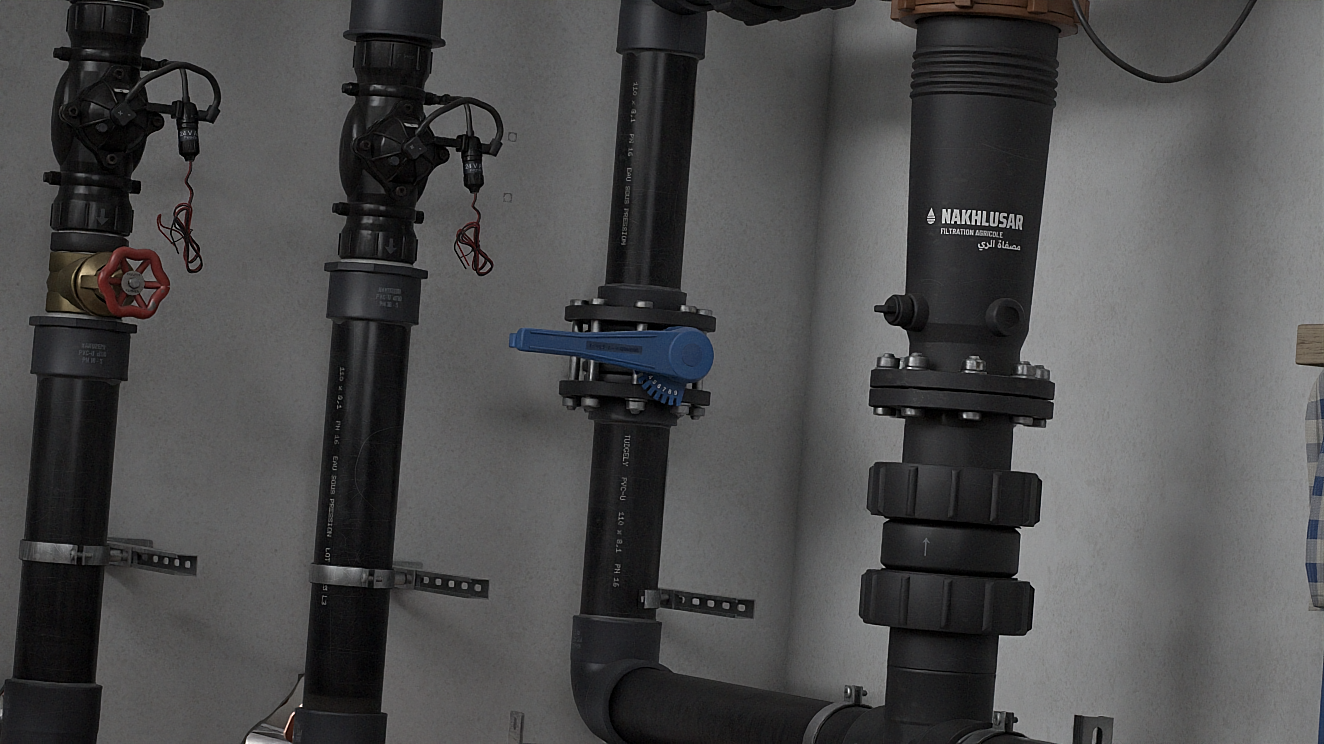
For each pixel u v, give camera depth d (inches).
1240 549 160.70
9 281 183.09
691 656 200.36
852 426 197.76
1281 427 158.49
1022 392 152.83
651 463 188.30
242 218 188.67
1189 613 164.17
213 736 187.88
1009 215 153.89
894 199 195.40
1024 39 154.01
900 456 192.12
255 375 188.97
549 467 196.52
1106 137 174.83
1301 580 156.02
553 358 196.65
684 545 200.19
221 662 188.09
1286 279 159.14
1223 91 165.32
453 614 193.96
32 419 183.60
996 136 153.61
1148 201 170.65
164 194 186.77
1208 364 164.49
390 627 192.33
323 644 181.04
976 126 153.61
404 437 192.72
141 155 177.43
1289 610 156.68
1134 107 172.61
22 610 174.90
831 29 204.44
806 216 203.69
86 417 174.63
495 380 195.10
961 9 153.16
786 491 203.07
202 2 187.72
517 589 195.65
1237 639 160.29
